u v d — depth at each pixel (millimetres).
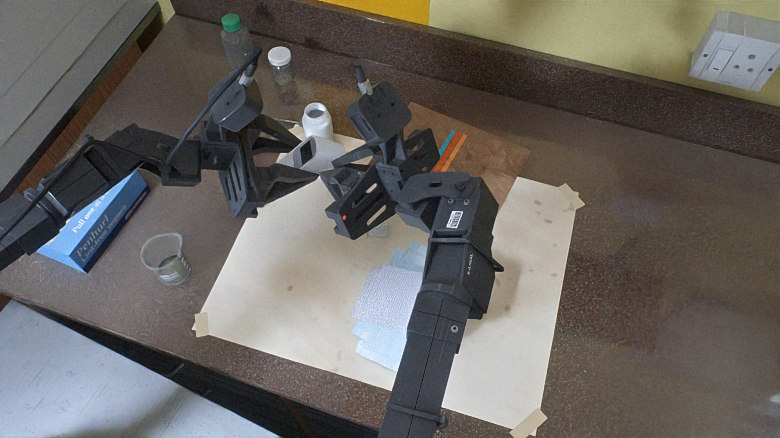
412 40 1047
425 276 513
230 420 834
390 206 625
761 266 897
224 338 846
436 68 1084
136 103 1076
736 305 865
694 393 801
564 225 935
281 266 903
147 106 1072
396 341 825
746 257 905
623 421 783
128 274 900
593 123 1042
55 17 980
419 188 557
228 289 885
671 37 894
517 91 1063
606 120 1045
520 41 994
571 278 889
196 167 619
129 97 1084
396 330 831
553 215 946
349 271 898
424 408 451
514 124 1043
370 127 544
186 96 1084
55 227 548
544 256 908
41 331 904
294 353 833
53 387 860
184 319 862
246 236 929
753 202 955
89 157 565
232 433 825
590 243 920
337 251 916
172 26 1179
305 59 1129
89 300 879
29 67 960
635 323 852
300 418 1054
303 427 1132
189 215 953
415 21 1032
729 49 826
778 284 881
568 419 785
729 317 855
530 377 813
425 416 445
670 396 799
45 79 997
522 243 920
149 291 885
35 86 982
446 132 1032
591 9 900
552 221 940
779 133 948
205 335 849
